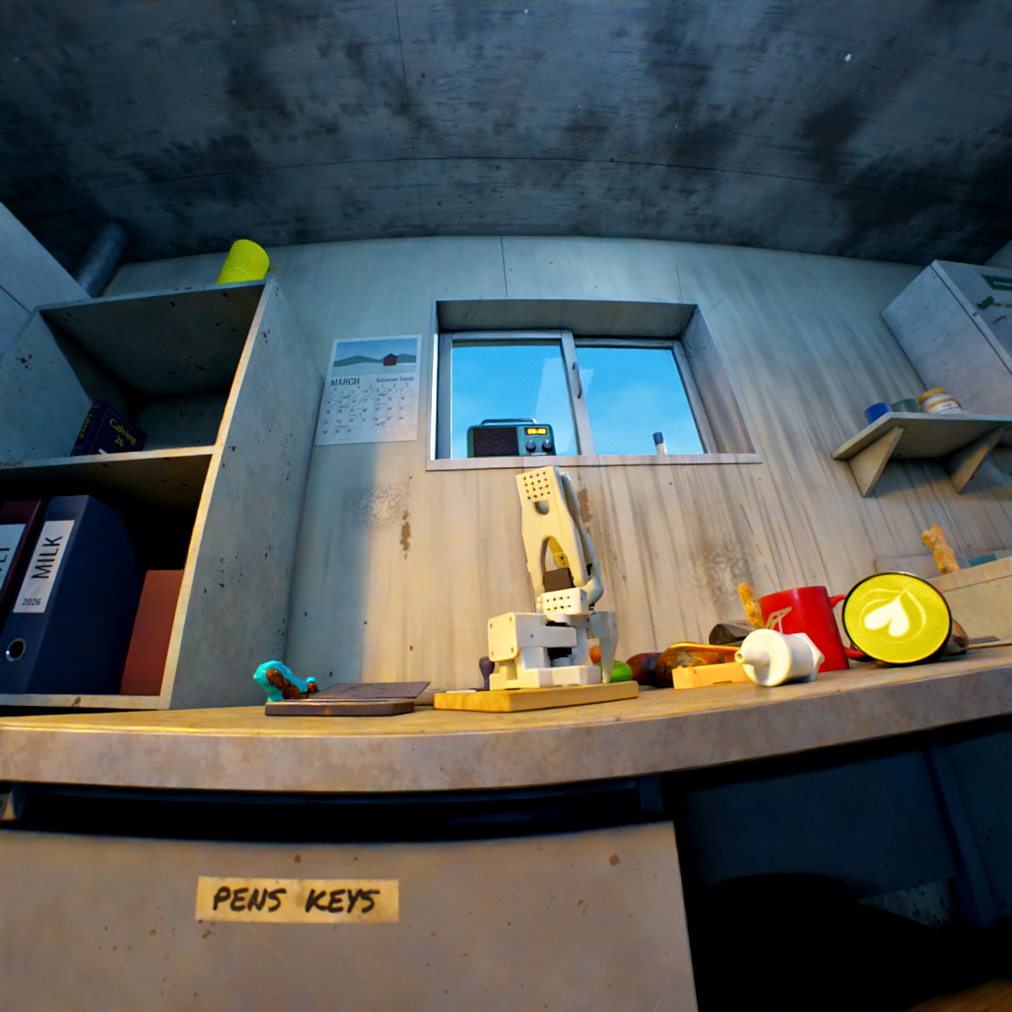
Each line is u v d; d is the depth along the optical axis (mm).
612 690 347
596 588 547
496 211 1305
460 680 816
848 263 1434
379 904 186
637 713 210
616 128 1077
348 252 1336
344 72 922
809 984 317
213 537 602
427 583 892
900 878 634
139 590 720
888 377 1193
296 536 911
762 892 631
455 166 1163
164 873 186
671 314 1313
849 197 1238
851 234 1362
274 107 974
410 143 1094
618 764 197
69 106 895
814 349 1222
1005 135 1027
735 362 1179
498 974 175
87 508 604
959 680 213
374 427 1043
